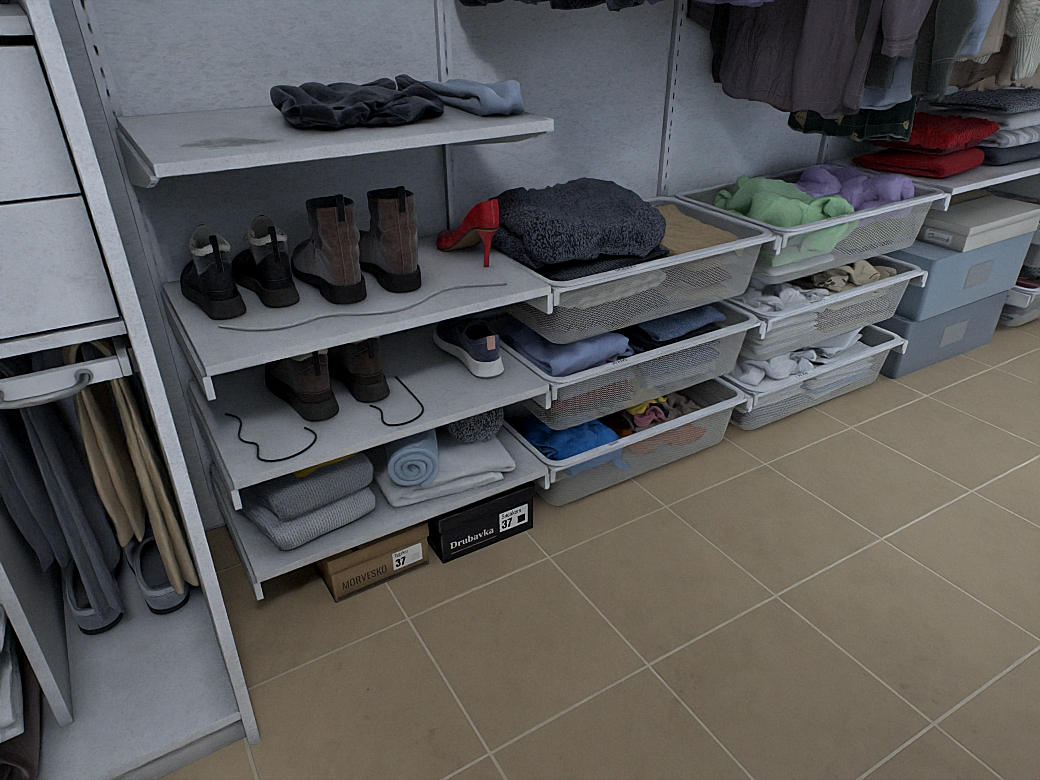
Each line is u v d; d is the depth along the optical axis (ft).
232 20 4.261
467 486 4.988
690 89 6.159
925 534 5.471
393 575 5.074
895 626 4.718
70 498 3.671
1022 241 7.574
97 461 3.706
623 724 4.114
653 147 6.214
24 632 3.508
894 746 4.008
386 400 4.706
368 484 5.058
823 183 6.446
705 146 6.509
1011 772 3.894
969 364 7.766
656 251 5.168
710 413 5.933
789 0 5.234
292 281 4.279
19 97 2.663
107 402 4.128
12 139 2.702
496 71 5.207
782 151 7.035
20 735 3.521
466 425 5.102
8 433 3.551
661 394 5.668
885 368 7.516
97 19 3.952
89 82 4.044
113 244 2.648
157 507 3.927
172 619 4.428
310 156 3.461
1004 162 6.938
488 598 4.932
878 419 6.848
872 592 4.969
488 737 4.050
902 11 4.478
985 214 7.290
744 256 5.698
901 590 4.986
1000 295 7.832
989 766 3.920
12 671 3.610
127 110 4.183
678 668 4.435
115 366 3.218
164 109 4.271
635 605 4.870
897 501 5.804
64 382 3.142
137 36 4.068
